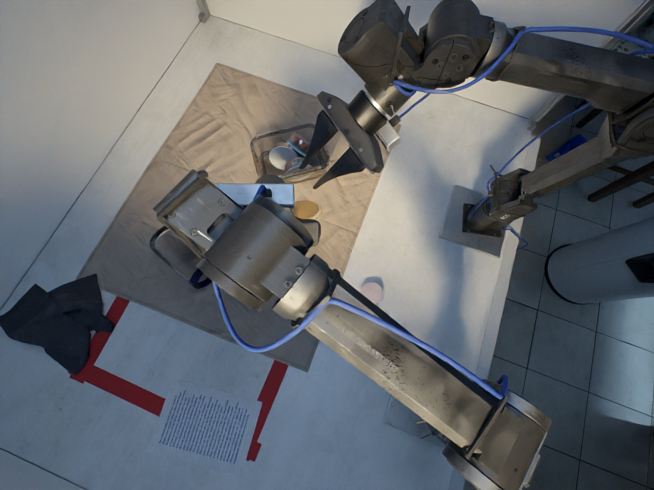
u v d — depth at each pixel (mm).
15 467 567
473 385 235
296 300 199
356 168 428
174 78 853
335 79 867
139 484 585
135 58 757
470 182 786
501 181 616
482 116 844
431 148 811
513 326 1425
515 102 814
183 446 604
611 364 1388
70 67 626
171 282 693
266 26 886
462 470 239
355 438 616
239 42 895
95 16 636
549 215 1588
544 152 1695
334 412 629
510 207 579
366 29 315
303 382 643
